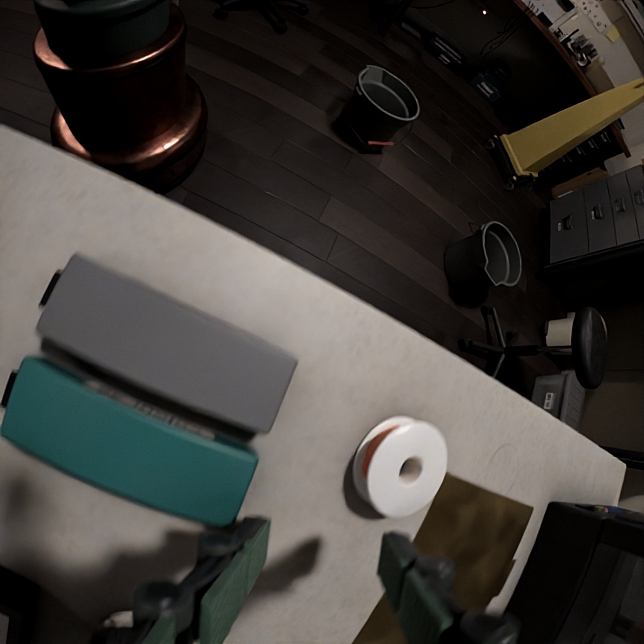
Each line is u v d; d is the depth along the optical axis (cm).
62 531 10.0
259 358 13.6
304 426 16.2
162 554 12.1
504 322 144.8
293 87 104.6
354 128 104.7
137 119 53.2
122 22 30.3
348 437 17.3
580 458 31.6
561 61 130.5
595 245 127.5
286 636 14.1
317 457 16.4
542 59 137.1
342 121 107.1
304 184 102.9
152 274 13.5
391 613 17.4
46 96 61.9
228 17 93.6
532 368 154.7
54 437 9.3
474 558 21.4
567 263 146.2
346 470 17.0
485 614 5.2
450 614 5.8
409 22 150.2
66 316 10.0
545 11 81.2
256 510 14.6
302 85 106.5
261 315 15.8
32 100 59.5
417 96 137.2
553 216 163.1
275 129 99.7
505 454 23.6
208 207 87.9
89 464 9.9
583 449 32.1
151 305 11.7
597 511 24.5
